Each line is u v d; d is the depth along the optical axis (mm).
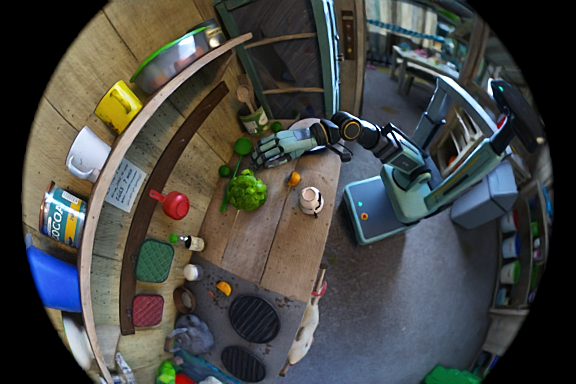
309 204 460
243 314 404
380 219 967
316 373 745
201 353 313
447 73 864
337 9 441
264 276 461
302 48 422
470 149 593
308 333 446
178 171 449
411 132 1455
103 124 150
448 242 907
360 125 328
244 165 659
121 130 155
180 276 494
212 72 392
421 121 516
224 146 650
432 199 493
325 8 228
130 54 116
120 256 247
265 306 401
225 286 431
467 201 737
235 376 285
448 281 761
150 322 269
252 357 337
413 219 553
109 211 218
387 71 2160
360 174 1409
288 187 567
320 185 541
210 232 568
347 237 1220
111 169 125
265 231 521
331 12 327
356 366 696
